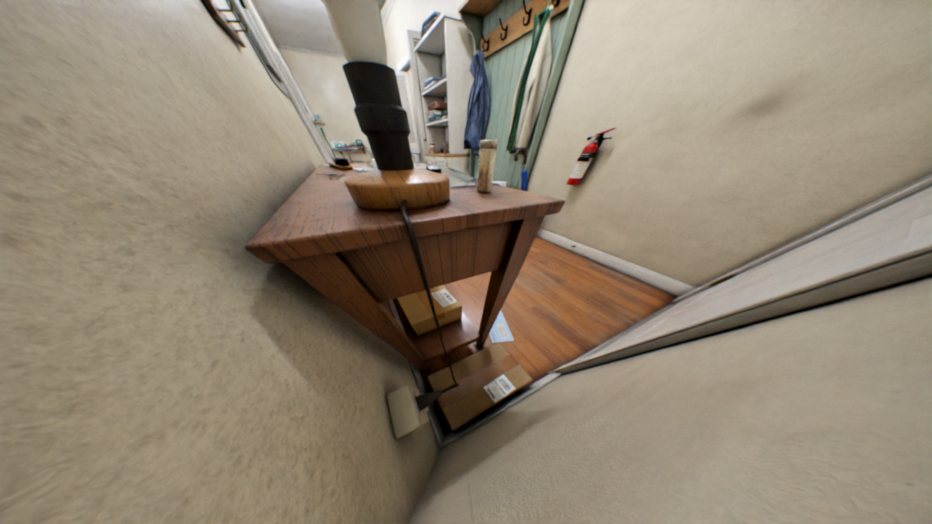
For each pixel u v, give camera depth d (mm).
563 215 1454
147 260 82
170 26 195
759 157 678
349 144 4419
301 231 134
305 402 129
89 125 86
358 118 145
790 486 65
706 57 684
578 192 1281
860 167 552
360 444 166
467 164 2171
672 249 990
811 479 64
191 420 72
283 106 678
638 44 802
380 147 159
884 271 143
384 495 163
